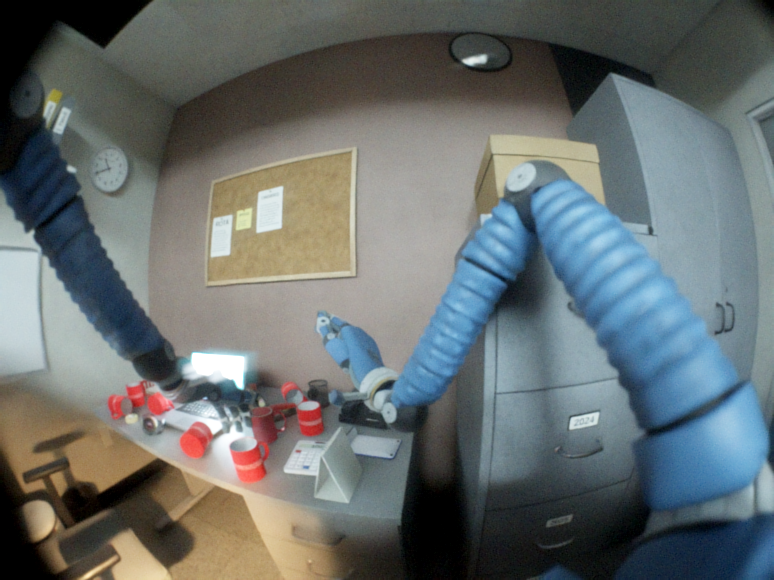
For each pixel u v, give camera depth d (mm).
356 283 1125
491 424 486
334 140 1111
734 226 573
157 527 576
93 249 152
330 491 494
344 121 1105
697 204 589
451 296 389
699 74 587
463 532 686
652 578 55
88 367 687
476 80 1061
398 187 1102
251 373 1172
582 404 474
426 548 891
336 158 1099
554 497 484
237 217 1135
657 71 899
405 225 1106
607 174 803
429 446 1133
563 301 471
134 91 731
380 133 1098
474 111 1070
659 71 882
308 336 1146
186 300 1188
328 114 1108
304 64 1105
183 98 1110
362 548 453
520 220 334
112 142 721
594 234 223
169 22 472
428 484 1141
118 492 626
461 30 1033
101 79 433
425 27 1021
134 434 492
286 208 1119
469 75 1062
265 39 909
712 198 580
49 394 381
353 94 1098
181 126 1166
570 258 243
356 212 1116
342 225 1107
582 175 578
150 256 1203
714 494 75
